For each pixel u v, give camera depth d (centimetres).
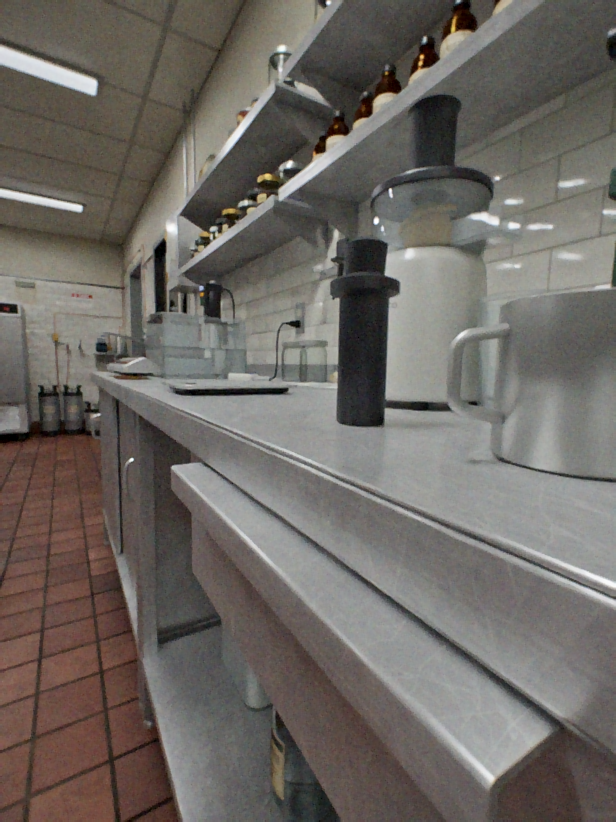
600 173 67.6
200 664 103.1
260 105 122.1
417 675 13.8
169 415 53.2
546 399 20.7
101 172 350.6
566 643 11.3
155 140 298.1
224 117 212.5
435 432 33.6
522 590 12.3
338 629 16.1
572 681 11.2
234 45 197.1
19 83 242.9
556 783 12.4
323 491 21.7
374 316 35.0
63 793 92.1
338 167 98.5
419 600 16.0
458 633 14.4
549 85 69.7
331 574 20.2
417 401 50.6
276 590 20.6
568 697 11.3
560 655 11.4
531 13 56.0
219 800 71.8
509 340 22.8
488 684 13.5
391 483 18.6
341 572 20.4
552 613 11.6
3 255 498.4
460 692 13.1
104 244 551.2
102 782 94.4
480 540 13.7
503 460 23.7
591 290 19.2
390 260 51.8
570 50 62.3
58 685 121.8
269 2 164.8
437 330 49.2
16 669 127.9
